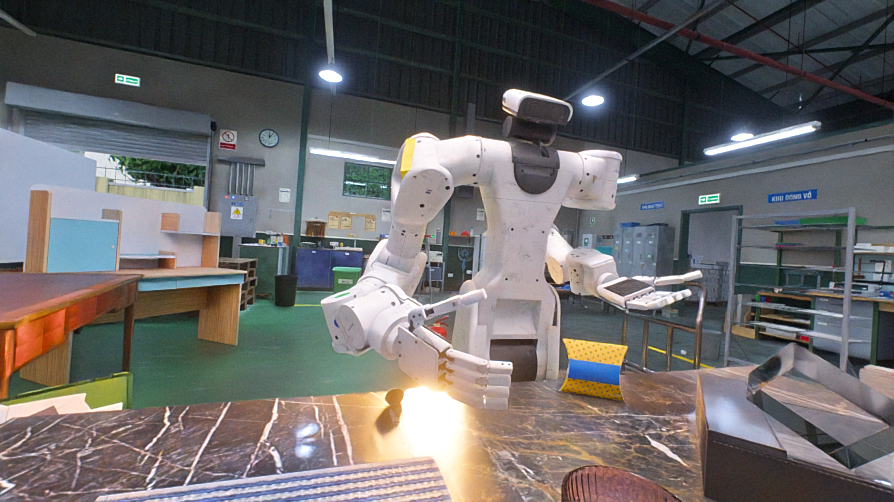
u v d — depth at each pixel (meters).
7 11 6.159
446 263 8.613
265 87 7.379
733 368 0.930
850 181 4.722
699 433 0.514
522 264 0.757
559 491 0.397
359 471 0.405
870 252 4.343
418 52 8.516
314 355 3.174
